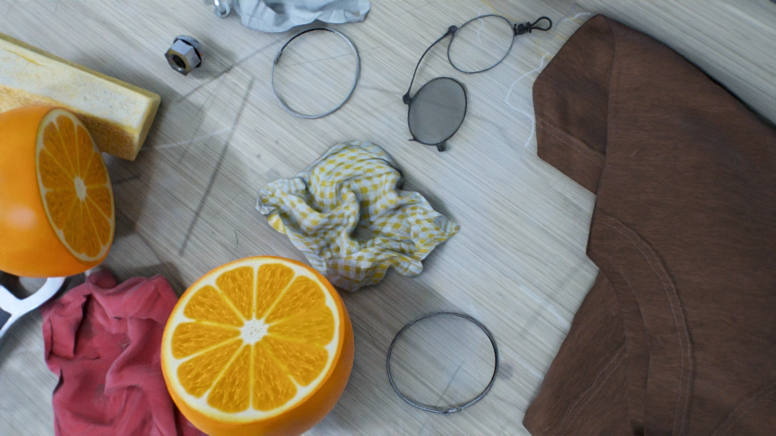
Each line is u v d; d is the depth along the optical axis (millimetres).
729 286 356
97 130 400
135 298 385
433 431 372
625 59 393
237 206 414
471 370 379
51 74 387
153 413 376
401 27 434
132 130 396
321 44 436
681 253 365
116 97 396
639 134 385
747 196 366
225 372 314
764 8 342
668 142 377
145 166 425
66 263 351
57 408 386
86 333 402
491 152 409
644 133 385
